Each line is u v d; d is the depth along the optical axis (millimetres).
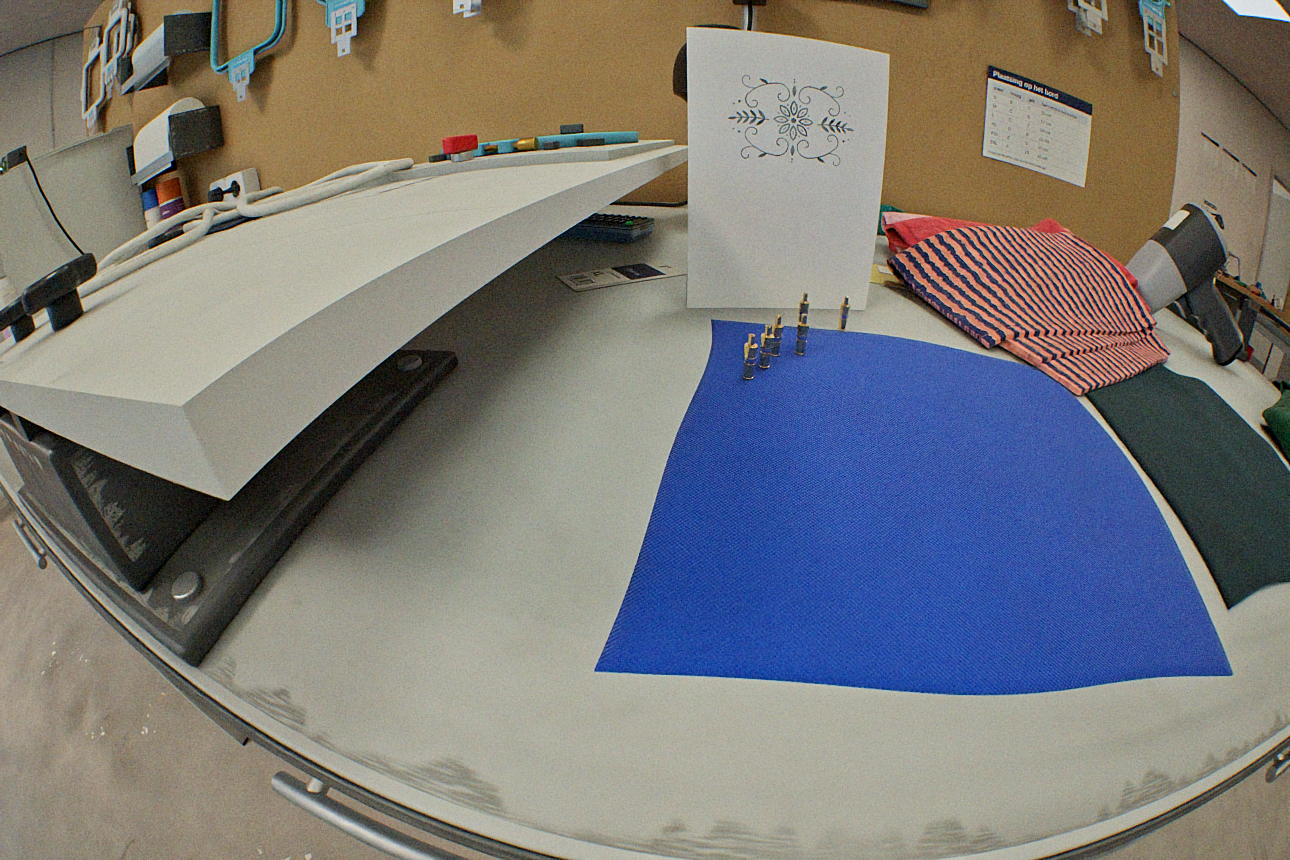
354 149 744
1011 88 473
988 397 218
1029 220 580
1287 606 69
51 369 57
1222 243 228
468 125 697
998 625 113
